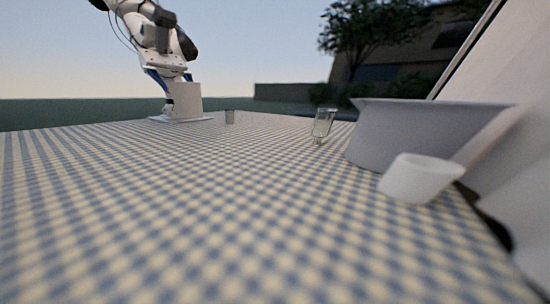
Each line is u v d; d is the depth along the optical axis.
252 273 0.154
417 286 0.147
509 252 0.235
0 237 0.185
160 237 0.190
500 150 0.277
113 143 0.511
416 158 0.276
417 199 0.248
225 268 0.158
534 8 0.378
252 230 0.202
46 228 0.198
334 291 0.142
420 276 0.155
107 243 0.181
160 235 0.192
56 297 0.133
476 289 0.146
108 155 0.418
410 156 0.277
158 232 0.196
